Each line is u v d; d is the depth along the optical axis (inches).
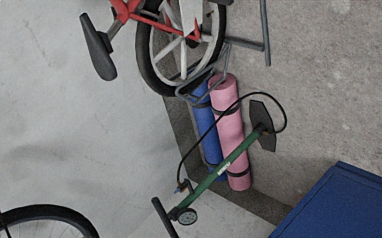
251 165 81.26
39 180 66.93
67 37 59.70
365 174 60.14
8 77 56.48
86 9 59.81
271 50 57.91
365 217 55.66
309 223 57.45
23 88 58.56
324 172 67.30
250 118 70.98
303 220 58.00
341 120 57.44
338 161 62.86
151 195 87.20
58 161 67.82
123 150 76.40
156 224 87.78
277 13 53.06
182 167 90.14
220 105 67.70
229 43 60.67
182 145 87.31
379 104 51.41
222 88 65.49
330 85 54.76
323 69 53.84
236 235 80.66
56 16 57.31
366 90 51.38
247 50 61.18
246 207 84.27
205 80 64.17
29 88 59.15
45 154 65.60
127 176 80.00
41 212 51.77
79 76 63.71
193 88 60.28
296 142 67.22
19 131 60.95
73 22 59.33
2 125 58.82
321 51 52.21
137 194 84.13
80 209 75.53
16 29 54.48
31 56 57.36
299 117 62.88
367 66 49.08
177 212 63.46
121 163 77.46
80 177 72.34
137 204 85.44
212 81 67.29
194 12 51.91
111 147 74.15
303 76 56.98
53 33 58.06
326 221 56.91
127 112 73.16
